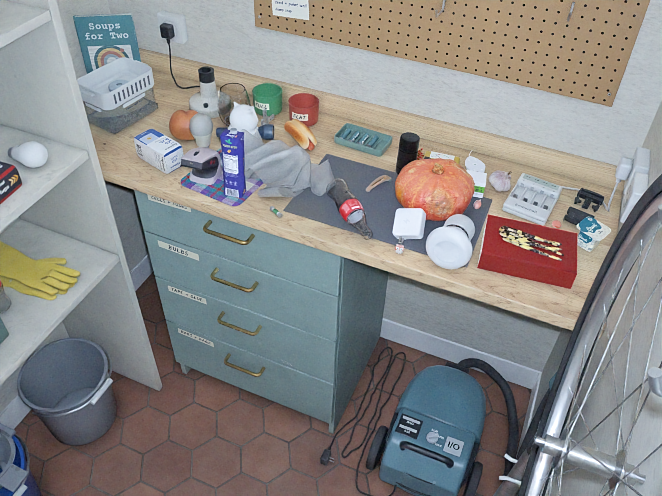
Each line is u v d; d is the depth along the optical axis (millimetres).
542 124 1529
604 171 1521
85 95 1607
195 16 1742
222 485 1883
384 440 1914
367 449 1983
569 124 1500
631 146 1470
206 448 1969
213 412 2065
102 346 2073
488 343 2114
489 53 1445
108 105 1588
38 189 1321
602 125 1467
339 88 1704
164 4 1758
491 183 1508
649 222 745
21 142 1447
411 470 1765
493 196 1505
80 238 1689
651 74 1346
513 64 1438
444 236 1267
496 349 2117
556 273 1271
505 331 2044
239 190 1450
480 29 1417
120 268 1703
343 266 1480
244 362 1912
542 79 1432
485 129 1603
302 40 1654
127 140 1635
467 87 1549
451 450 1753
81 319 2008
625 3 1255
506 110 1545
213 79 1694
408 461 1767
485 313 2029
